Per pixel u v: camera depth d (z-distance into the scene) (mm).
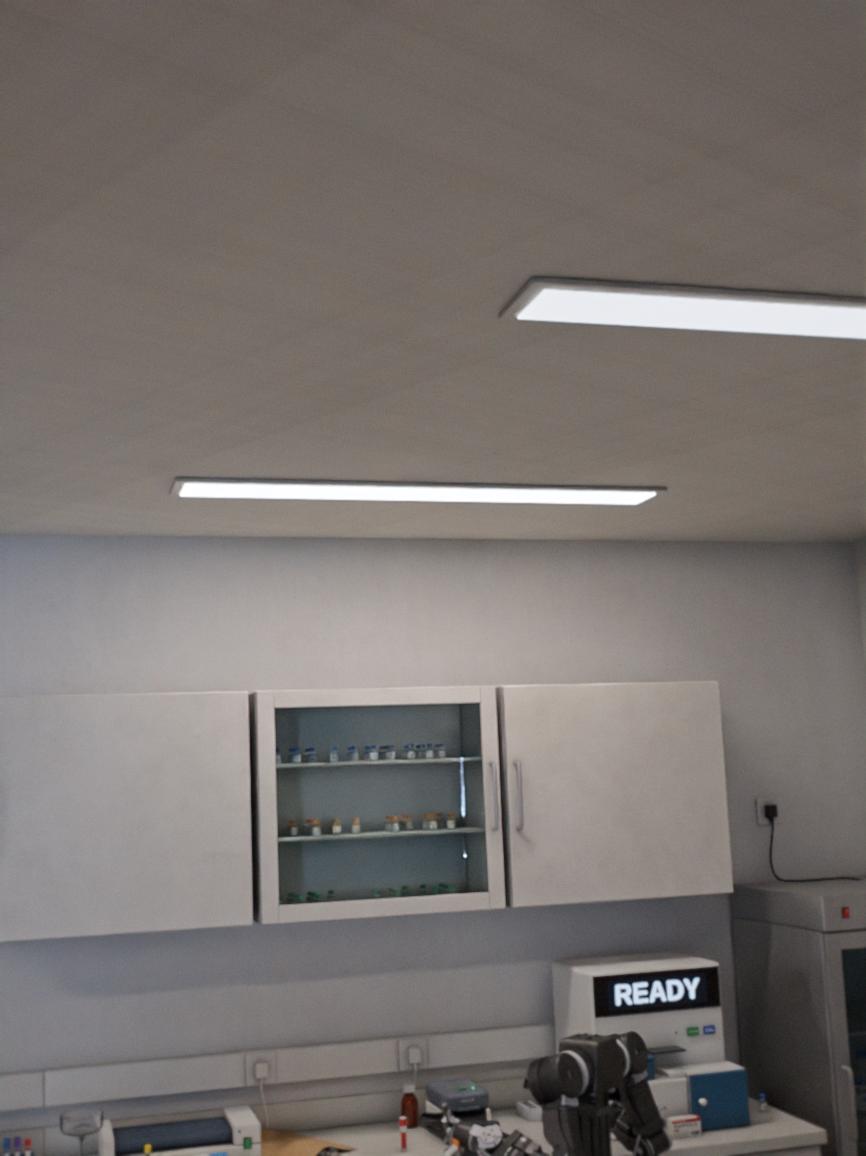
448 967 4082
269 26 1360
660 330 2345
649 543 4465
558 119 1577
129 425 2813
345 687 4123
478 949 4115
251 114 1536
